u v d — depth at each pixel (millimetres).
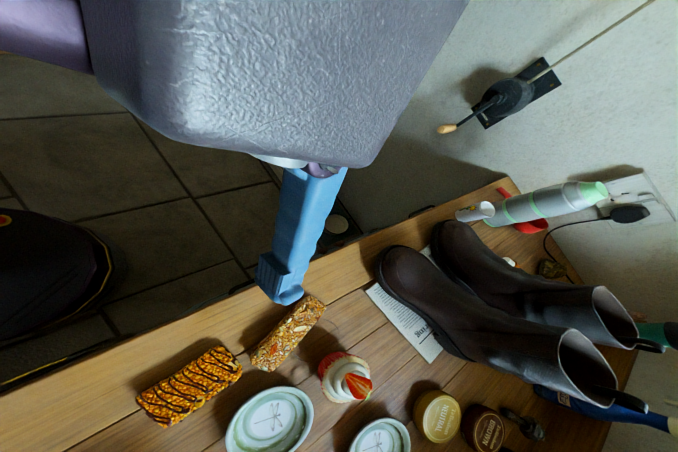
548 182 595
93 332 861
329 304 345
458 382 397
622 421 366
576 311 300
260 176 1287
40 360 792
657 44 383
